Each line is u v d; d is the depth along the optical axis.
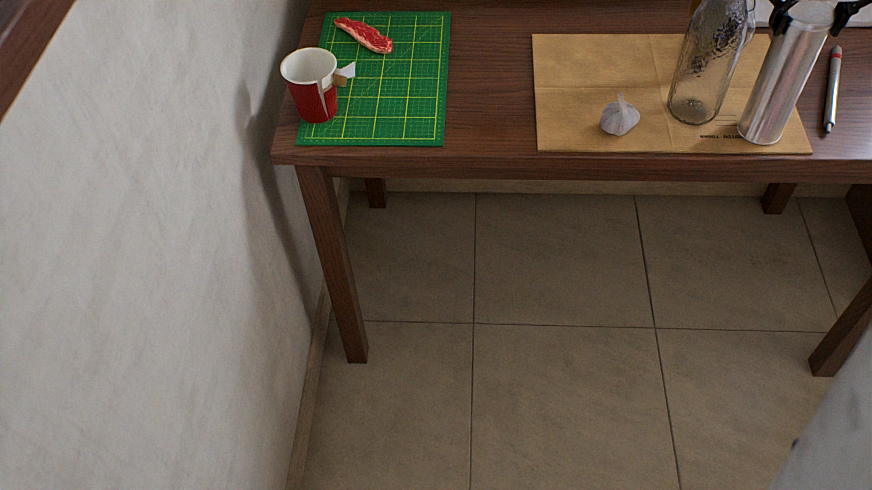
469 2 1.397
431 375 1.736
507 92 1.231
